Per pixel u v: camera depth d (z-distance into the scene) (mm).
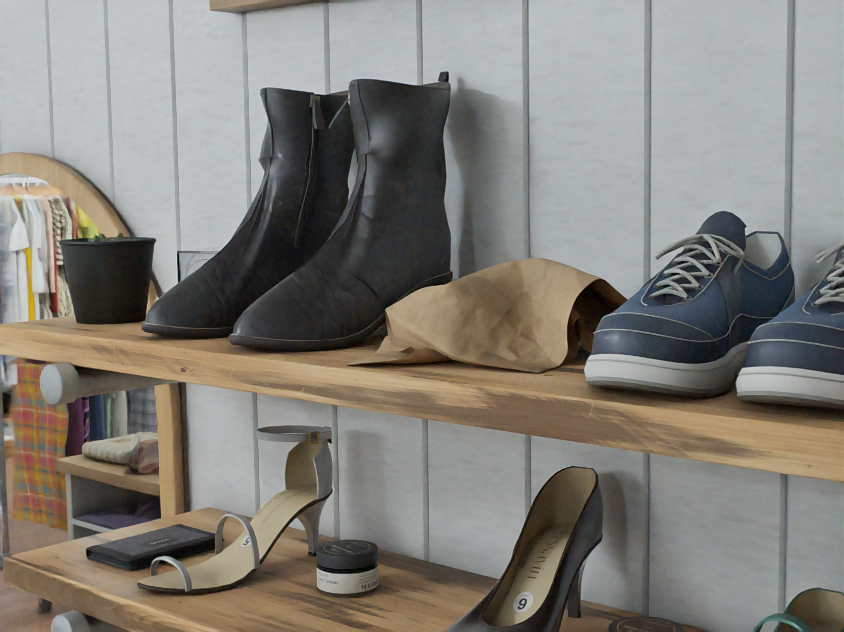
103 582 1376
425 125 1263
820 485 1124
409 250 1266
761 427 829
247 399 1625
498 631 1120
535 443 1328
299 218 1370
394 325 1113
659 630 1082
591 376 920
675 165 1192
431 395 1015
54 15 1831
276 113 1360
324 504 1451
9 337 1423
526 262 1121
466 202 1361
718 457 851
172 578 1364
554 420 938
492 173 1334
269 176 1377
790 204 1124
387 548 1483
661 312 915
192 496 1717
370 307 1226
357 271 1222
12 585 1465
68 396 1331
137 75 1716
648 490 1247
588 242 1263
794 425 815
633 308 936
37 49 1867
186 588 1324
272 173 1375
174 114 1675
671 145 1193
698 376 898
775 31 1115
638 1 1202
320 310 1196
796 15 1102
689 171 1182
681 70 1179
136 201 1742
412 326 1093
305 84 1506
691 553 1216
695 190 1180
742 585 1184
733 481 1180
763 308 1026
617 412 901
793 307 902
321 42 1482
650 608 1252
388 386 1045
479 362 1058
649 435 885
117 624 1332
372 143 1268
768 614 1169
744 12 1133
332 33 1470
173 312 1284
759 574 1171
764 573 1168
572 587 1242
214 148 1624
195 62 1634
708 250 1000
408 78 1399
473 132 1346
